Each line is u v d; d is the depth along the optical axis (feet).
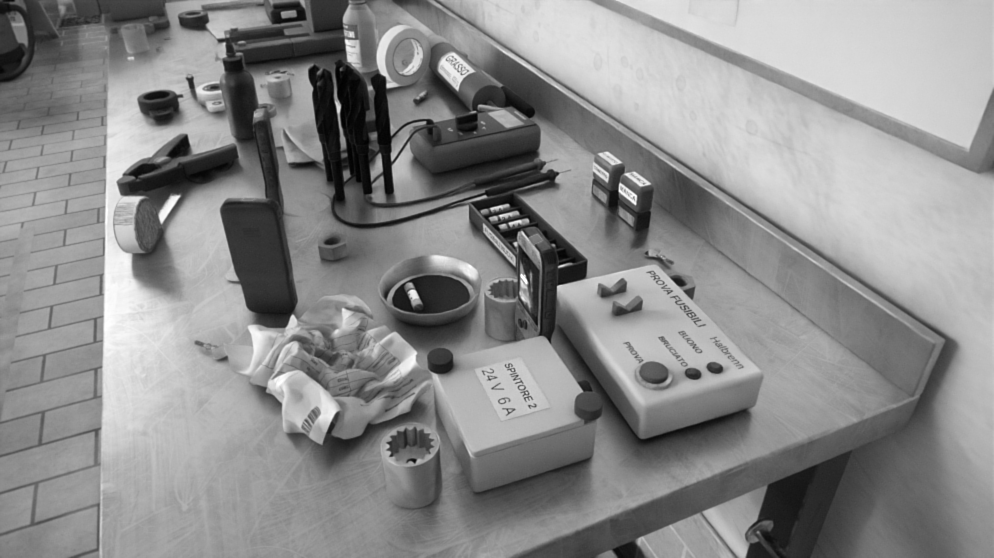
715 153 2.622
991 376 1.832
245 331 2.261
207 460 1.830
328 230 2.766
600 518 1.671
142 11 5.134
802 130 2.219
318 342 2.119
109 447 1.870
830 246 2.223
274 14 5.019
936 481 2.062
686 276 2.386
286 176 3.152
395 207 2.909
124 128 3.620
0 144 10.702
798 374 2.065
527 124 3.253
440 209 2.891
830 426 1.898
